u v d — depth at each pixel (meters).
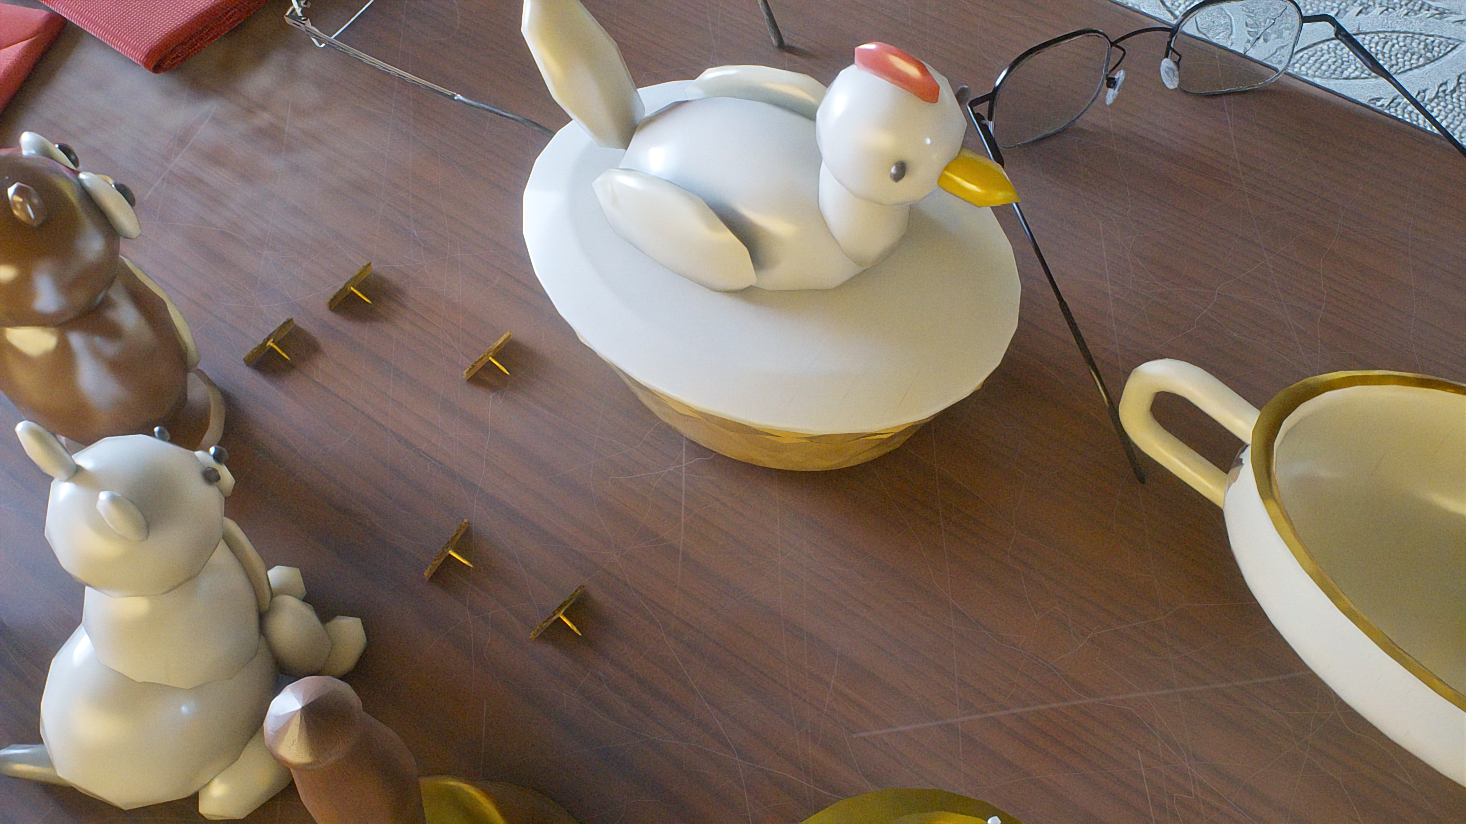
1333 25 0.489
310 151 0.506
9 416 0.446
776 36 0.526
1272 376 0.443
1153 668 0.391
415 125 0.512
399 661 0.397
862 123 0.323
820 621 0.401
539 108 0.515
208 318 0.466
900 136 0.321
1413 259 0.467
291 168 0.502
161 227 0.488
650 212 0.372
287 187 0.497
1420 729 0.334
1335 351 0.448
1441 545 0.395
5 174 0.350
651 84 0.521
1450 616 0.388
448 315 0.464
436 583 0.410
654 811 0.372
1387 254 0.469
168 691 0.336
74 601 0.410
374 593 0.409
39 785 0.380
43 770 0.370
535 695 0.390
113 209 0.360
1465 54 1.558
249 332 0.462
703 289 0.383
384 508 0.424
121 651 0.328
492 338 0.458
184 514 0.306
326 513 0.424
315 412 0.444
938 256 0.390
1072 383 0.443
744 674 0.392
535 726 0.386
